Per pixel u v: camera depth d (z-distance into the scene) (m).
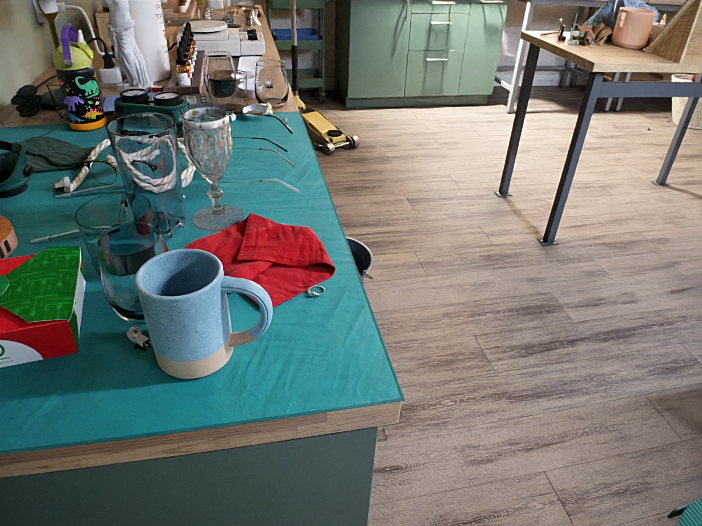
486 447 1.473
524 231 2.491
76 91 0.977
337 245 0.705
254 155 0.949
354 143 3.255
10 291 0.515
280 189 0.838
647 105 4.346
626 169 3.168
